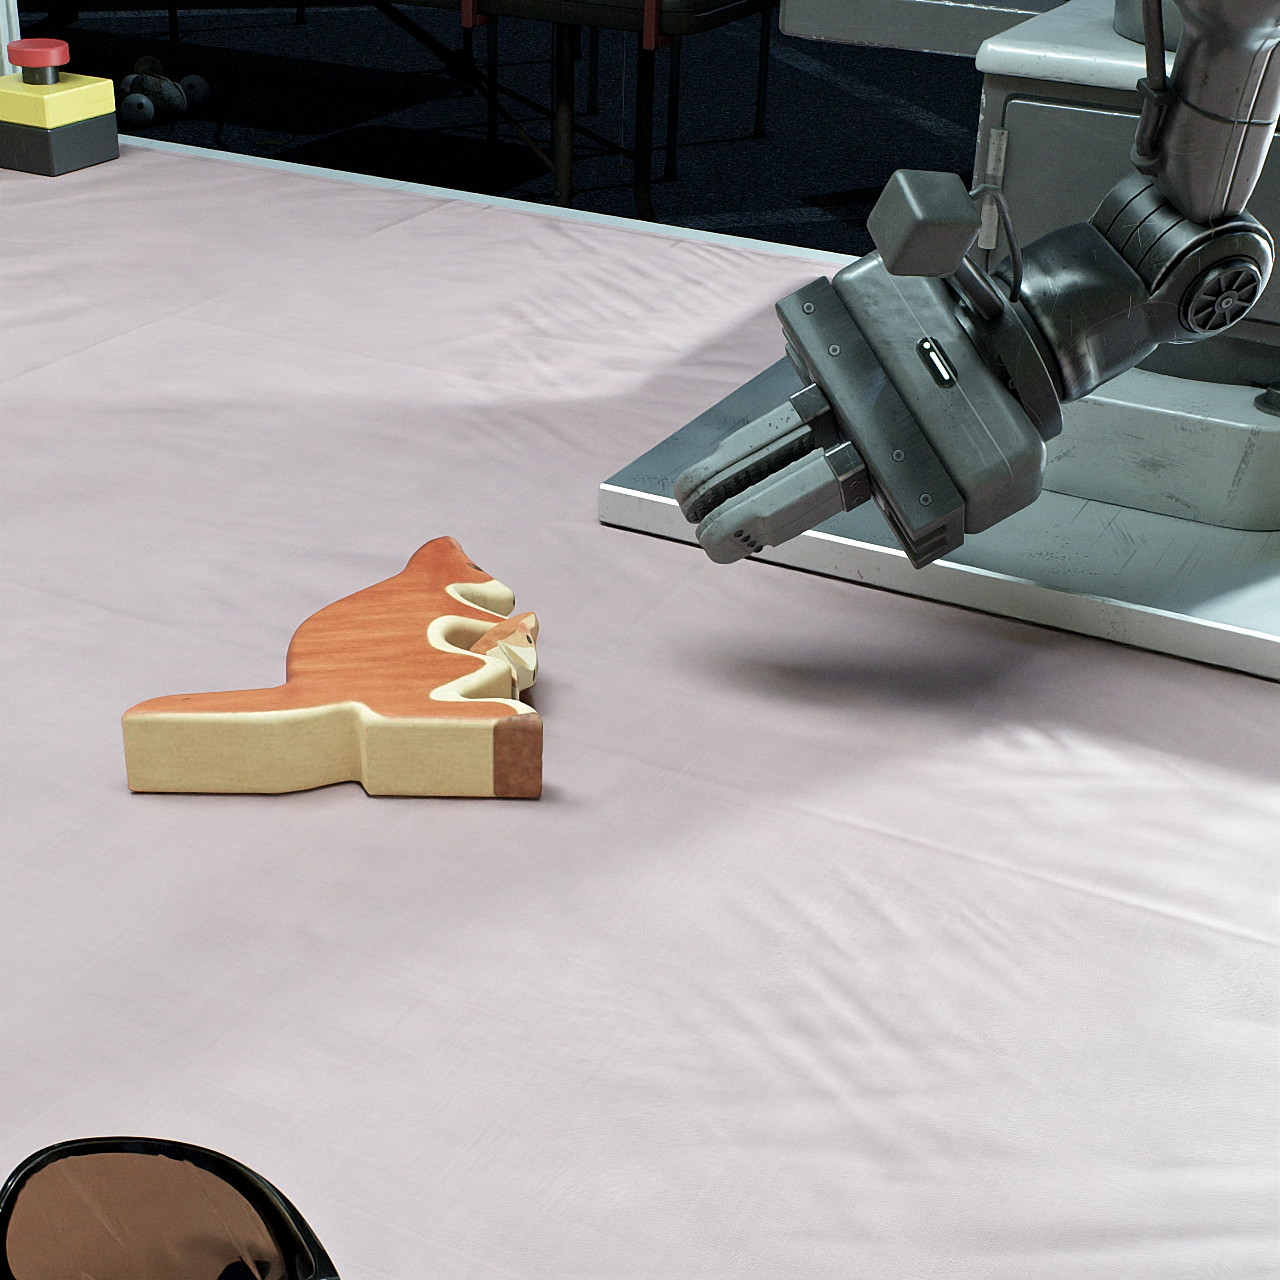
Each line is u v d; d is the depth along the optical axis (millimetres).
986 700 719
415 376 1008
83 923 579
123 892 594
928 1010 555
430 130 4937
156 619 755
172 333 1056
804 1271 465
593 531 842
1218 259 661
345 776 651
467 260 1195
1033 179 837
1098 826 645
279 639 744
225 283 1138
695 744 684
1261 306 815
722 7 2432
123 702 697
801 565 810
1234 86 624
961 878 615
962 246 598
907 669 739
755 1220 480
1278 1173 500
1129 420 820
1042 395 664
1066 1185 494
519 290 1144
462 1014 547
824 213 4349
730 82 5571
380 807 641
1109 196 685
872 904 601
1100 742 694
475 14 2463
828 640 758
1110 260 672
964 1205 487
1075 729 702
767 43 4881
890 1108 518
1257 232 667
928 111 5326
